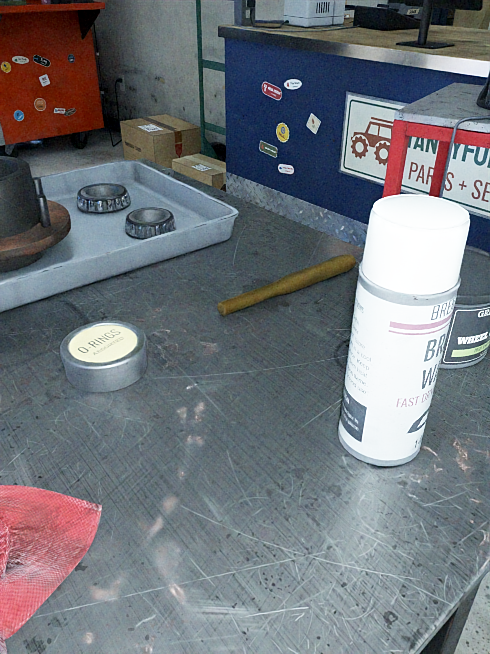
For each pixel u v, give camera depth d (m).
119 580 0.361
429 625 0.339
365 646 0.329
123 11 3.917
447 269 0.354
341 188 2.143
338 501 0.414
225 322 0.615
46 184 0.891
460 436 0.472
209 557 0.375
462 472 0.439
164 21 3.631
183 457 0.449
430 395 0.419
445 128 1.110
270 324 0.612
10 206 0.666
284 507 0.409
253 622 0.339
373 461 0.442
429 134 1.132
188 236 0.737
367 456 0.442
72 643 0.329
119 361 0.504
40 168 3.754
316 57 2.015
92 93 3.922
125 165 0.962
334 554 0.378
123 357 0.509
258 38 2.167
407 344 0.379
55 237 0.692
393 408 0.410
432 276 0.353
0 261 0.653
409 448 0.437
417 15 3.296
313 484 0.427
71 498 0.395
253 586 0.358
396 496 0.419
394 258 0.353
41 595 0.336
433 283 0.356
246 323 0.614
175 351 0.569
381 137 1.928
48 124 3.809
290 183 2.335
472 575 0.367
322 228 2.289
